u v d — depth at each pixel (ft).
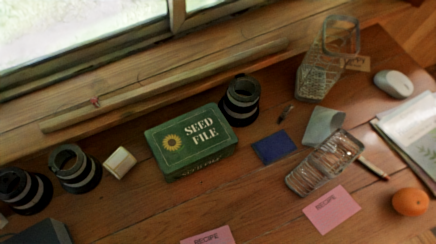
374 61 2.519
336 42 2.612
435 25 3.633
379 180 2.134
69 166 2.270
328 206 2.066
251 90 2.293
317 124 2.136
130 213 2.113
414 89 2.400
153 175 2.214
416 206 1.906
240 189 2.146
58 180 2.230
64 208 2.147
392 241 1.969
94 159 2.201
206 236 2.023
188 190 2.159
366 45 2.586
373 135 2.263
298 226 2.031
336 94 2.413
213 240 2.011
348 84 2.444
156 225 2.073
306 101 2.345
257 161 2.222
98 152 2.304
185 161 1.977
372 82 2.442
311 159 1.692
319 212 2.053
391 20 3.037
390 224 2.011
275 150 2.208
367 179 2.135
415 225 2.002
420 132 2.202
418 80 2.431
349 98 2.394
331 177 1.669
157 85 2.096
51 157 1.967
